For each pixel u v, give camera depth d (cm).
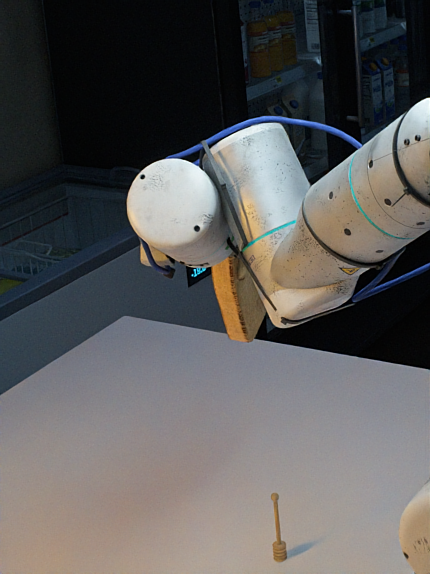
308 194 129.3
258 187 135.8
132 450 217.8
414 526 119.0
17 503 204.4
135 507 200.3
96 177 379.8
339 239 125.2
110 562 186.3
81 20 372.0
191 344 256.5
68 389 242.4
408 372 235.5
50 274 305.0
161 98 364.9
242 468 208.7
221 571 181.6
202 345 255.6
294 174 137.4
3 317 290.3
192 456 214.0
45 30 382.1
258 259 136.3
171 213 135.5
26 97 382.8
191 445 217.6
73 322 311.0
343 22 391.7
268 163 136.4
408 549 120.5
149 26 358.0
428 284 482.2
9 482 211.0
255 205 135.8
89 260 312.7
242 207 136.6
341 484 200.9
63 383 245.1
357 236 123.5
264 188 135.8
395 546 183.1
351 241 124.5
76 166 390.6
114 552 188.7
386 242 123.1
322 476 203.8
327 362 242.9
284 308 135.0
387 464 205.3
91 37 372.1
